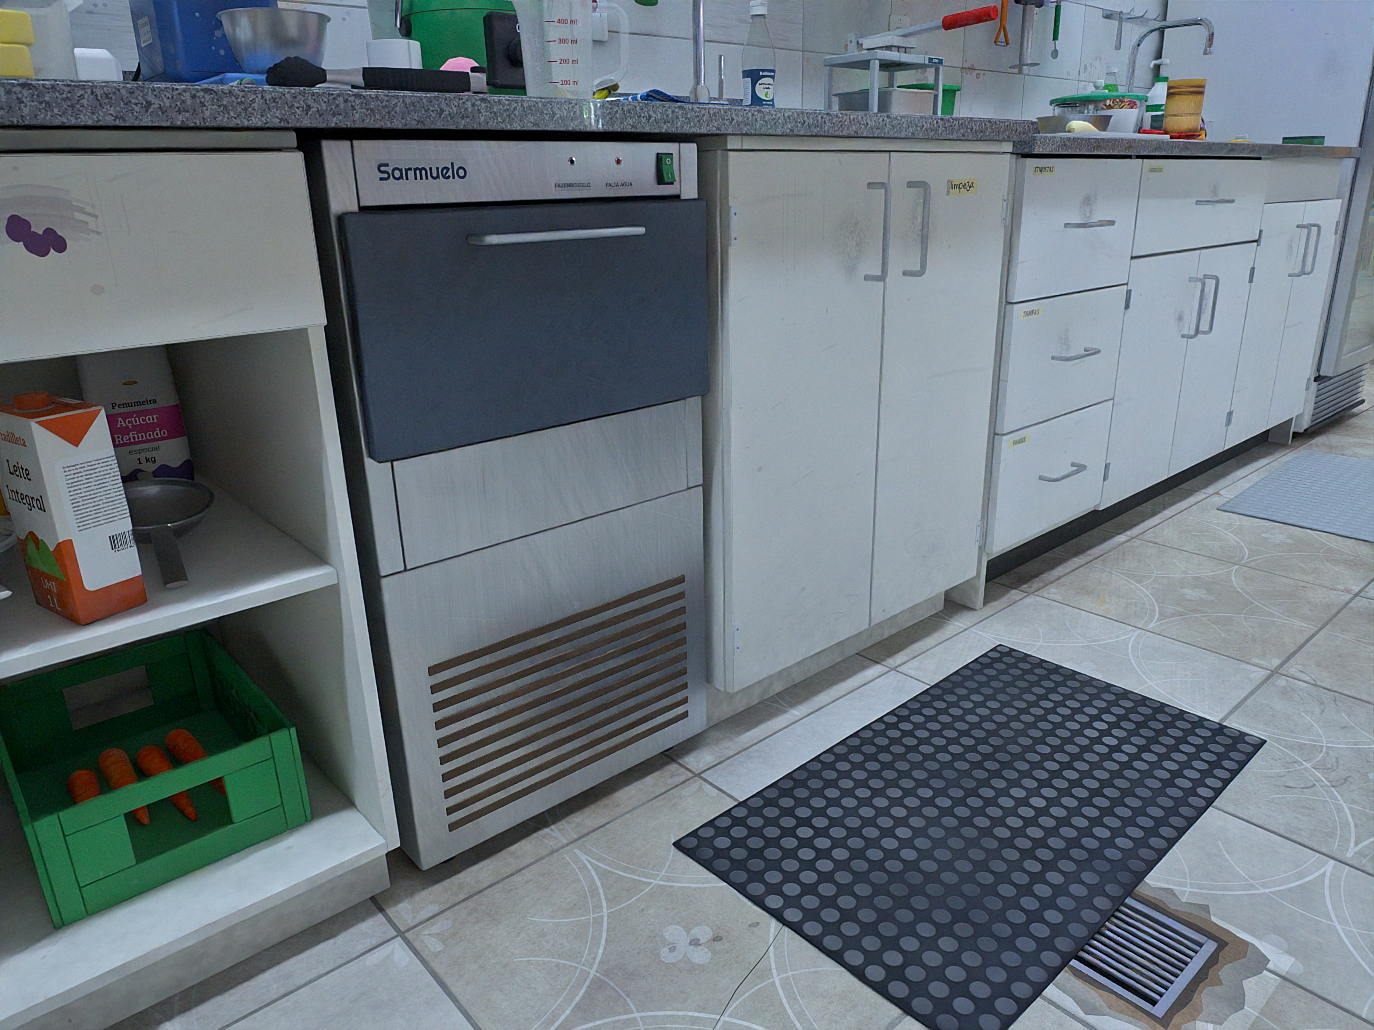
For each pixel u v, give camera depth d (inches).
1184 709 59.62
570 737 49.30
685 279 46.18
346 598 39.13
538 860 47.81
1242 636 68.80
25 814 36.88
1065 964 40.28
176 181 30.76
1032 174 63.56
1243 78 112.73
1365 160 105.66
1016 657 66.25
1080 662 65.75
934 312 59.99
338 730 44.51
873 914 43.37
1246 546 85.35
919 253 57.57
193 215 31.32
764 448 52.47
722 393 50.29
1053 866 46.07
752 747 56.86
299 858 41.88
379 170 36.06
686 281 46.26
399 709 42.34
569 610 47.36
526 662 46.34
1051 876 45.41
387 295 36.56
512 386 41.19
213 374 46.54
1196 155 78.07
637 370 45.54
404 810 44.99
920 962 40.62
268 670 52.02
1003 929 42.28
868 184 52.90
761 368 50.84
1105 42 111.54
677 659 53.26
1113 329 76.61
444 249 37.65
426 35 44.95
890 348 57.86
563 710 48.54
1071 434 75.99
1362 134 105.55
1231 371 96.17
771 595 55.86
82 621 34.28
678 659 53.31
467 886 45.96
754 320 49.66
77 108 27.43
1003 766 54.04
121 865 38.98
